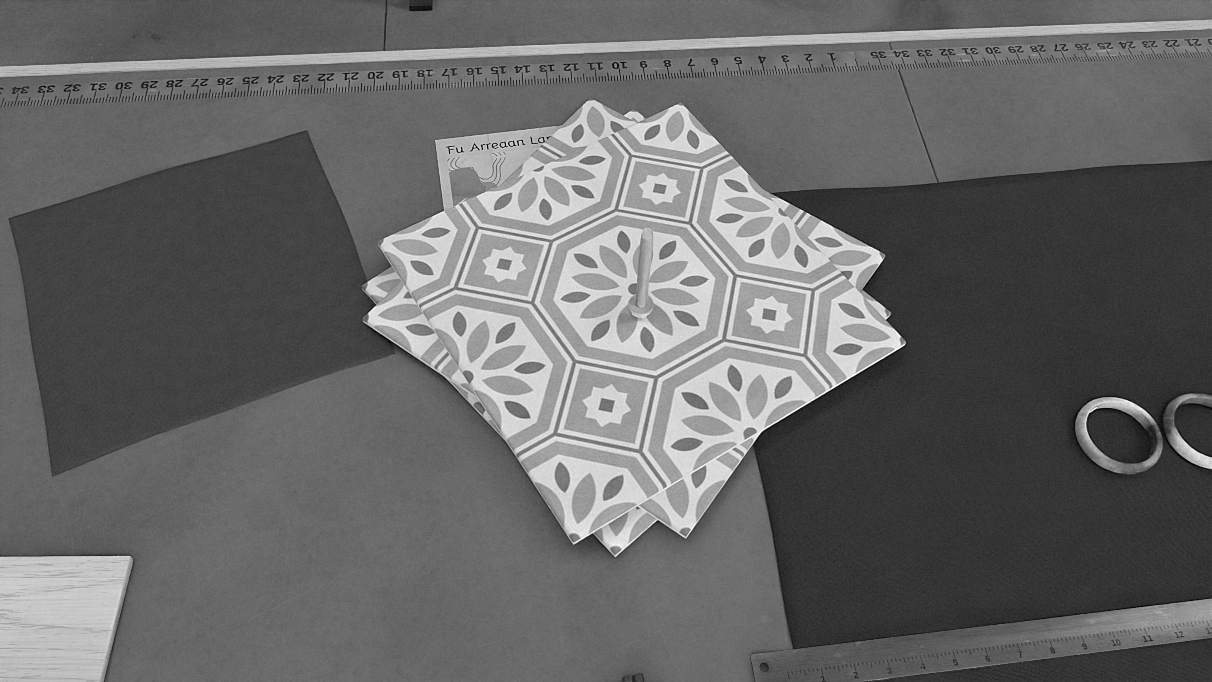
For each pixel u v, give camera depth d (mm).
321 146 966
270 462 785
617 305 844
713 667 708
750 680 704
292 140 968
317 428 802
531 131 984
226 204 923
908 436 812
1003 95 1030
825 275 866
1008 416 824
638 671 705
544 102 1007
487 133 982
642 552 753
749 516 771
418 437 800
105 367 826
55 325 846
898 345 830
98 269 880
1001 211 943
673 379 806
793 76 1037
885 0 2315
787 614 729
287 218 916
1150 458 792
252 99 998
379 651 708
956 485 789
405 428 804
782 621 728
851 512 774
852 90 1028
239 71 1019
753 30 2246
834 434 811
